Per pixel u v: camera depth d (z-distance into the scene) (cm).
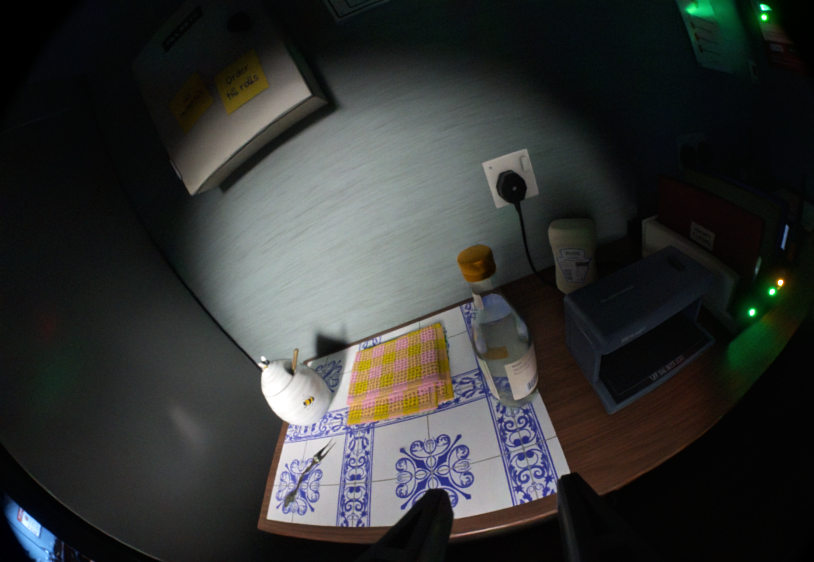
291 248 45.5
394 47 26.7
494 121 34.3
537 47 25.7
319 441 39.6
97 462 14.4
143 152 28.1
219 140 25.9
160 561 14.5
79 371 17.1
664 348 24.1
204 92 20.7
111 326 26.0
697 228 23.2
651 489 56.7
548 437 26.1
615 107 30.3
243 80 21.4
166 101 19.4
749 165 21.8
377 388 42.3
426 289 52.4
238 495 39.1
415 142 36.4
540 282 47.4
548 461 23.9
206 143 25.6
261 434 54.2
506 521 20.8
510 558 64.1
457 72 29.5
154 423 29.3
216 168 28.3
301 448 39.7
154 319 36.7
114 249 28.5
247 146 28.7
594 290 26.4
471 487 25.4
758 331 15.8
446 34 25.4
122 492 16.2
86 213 20.7
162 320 38.6
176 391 37.0
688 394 19.4
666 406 20.5
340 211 42.3
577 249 32.0
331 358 57.3
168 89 18.2
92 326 21.8
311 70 27.7
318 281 50.0
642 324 20.5
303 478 34.4
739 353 16.9
